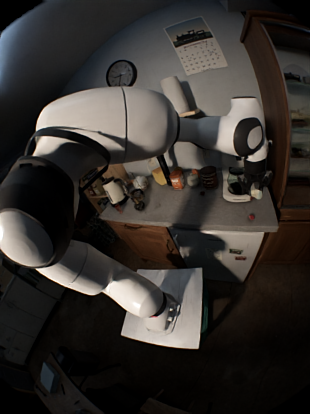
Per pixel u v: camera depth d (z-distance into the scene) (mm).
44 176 86
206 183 774
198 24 247
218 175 889
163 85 538
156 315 414
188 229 720
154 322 414
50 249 91
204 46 376
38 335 847
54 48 246
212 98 637
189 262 1006
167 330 421
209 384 329
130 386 415
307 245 581
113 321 1081
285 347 292
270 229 453
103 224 2019
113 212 1031
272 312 624
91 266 214
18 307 765
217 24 207
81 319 1145
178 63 529
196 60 474
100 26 246
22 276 1045
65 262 171
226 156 517
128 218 889
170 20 262
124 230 1141
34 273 1126
